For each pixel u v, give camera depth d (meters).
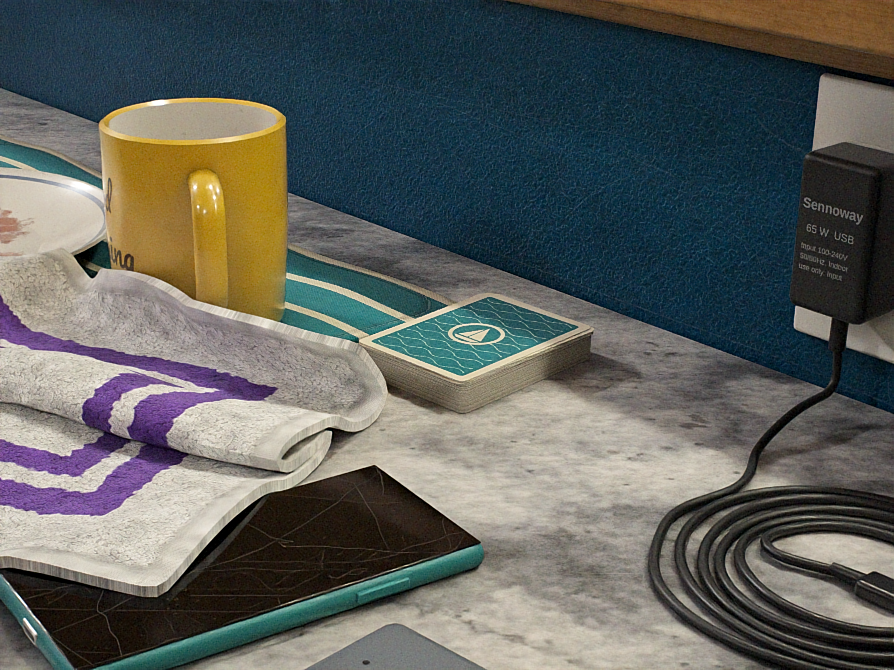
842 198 0.614
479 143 0.814
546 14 0.757
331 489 0.568
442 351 0.678
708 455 0.624
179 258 0.688
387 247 0.853
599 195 0.761
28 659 0.482
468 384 0.651
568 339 0.694
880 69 0.619
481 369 0.661
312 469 0.602
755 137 0.684
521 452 0.623
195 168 0.673
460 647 0.493
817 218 0.625
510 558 0.546
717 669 0.484
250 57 0.943
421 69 0.833
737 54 0.680
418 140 0.849
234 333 0.662
